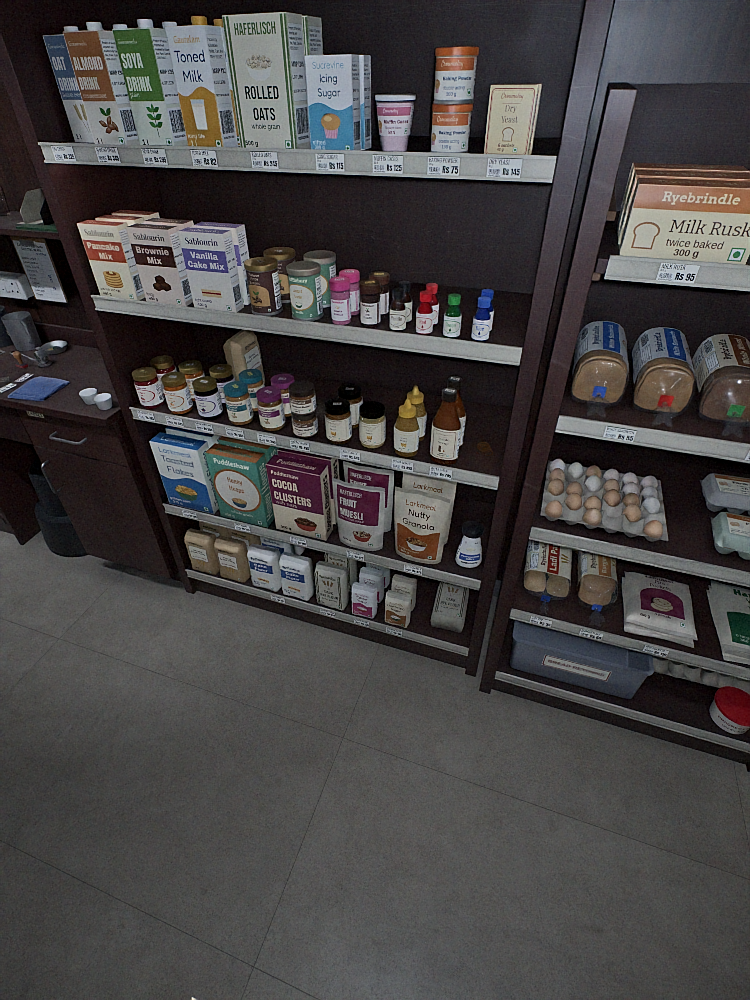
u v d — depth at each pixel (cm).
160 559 208.4
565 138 88.4
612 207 91.1
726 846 147.5
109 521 204.1
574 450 161.5
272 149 104.6
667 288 129.9
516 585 148.1
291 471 160.4
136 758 168.7
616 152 83.3
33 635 206.4
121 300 140.0
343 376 177.0
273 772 164.8
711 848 147.2
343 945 131.9
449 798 158.2
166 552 207.9
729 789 159.1
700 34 103.2
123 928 135.2
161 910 138.0
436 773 163.9
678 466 154.3
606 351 114.3
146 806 157.6
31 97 117.5
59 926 135.6
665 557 125.4
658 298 131.9
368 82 102.0
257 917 136.5
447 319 115.1
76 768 166.5
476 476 136.3
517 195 128.7
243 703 182.9
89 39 105.7
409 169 99.0
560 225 96.2
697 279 90.0
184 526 205.4
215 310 132.2
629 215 90.3
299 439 148.9
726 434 107.7
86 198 135.8
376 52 121.1
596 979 126.4
